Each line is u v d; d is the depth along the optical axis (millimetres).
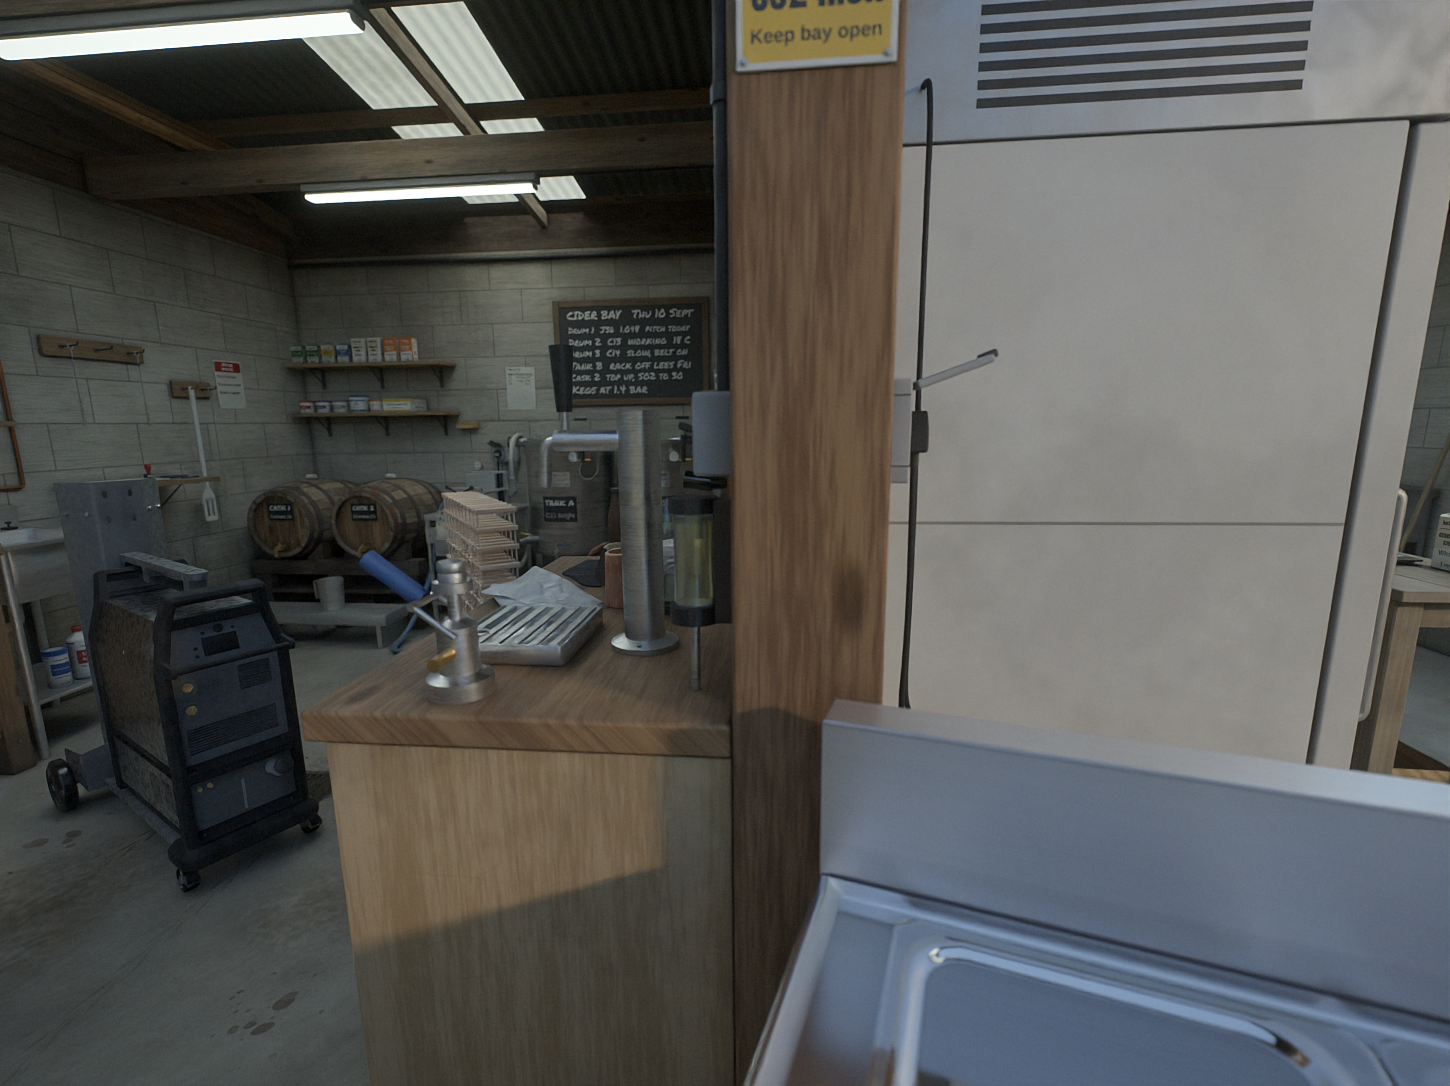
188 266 3946
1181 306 902
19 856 2084
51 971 1639
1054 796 543
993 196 900
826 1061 467
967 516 982
